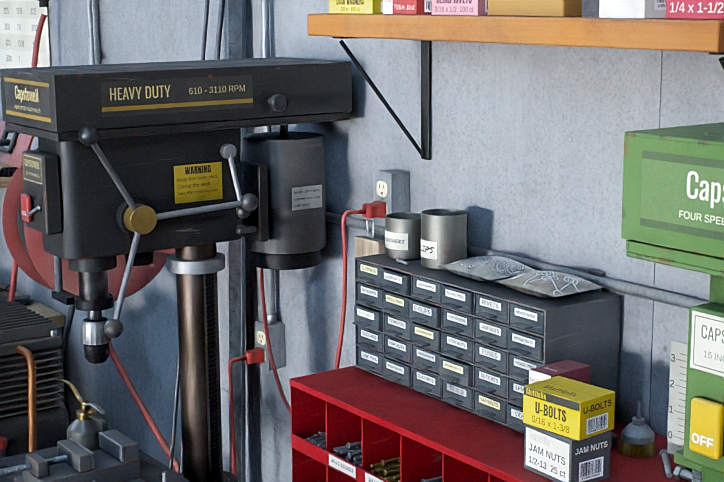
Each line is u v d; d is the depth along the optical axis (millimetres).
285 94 2453
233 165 2446
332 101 2516
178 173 2406
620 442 1946
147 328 3512
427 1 2081
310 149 2560
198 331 2527
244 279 2967
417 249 2324
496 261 2160
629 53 1991
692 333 1121
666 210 1125
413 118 2450
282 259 2591
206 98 2357
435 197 2423
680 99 1920
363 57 2558
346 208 2667
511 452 1950
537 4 1844
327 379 2324
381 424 2108
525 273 2078
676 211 1116
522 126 2206
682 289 1958
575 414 1789
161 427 3512
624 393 2082
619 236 2052
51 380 2976
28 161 2331
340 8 2256
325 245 2645
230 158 2444
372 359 2351
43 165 2279
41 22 3710
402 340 2268
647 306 2020
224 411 3205
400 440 2080
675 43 1609
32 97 2273
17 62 4050
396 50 2469
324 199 2623
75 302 2410
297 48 2749
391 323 2290
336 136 2667
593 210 2092
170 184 2404
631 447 1928
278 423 2995
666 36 1620
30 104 2284
